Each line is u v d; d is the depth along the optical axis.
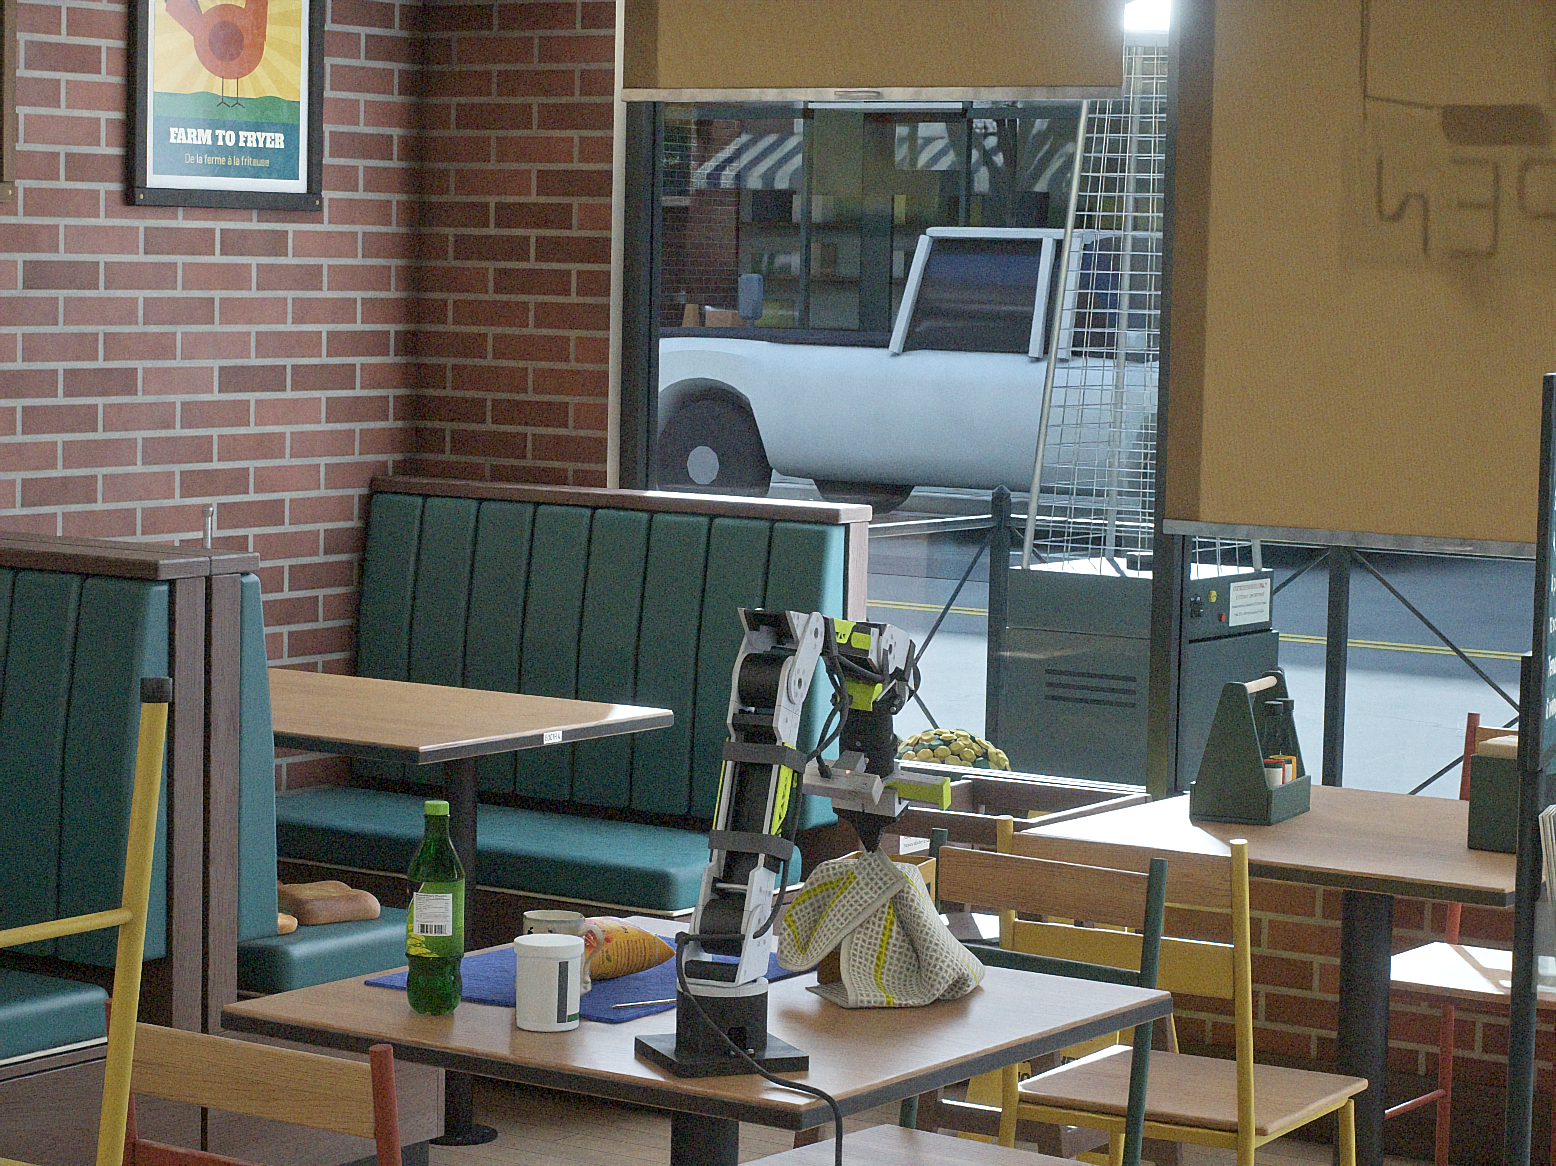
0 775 5.868
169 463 7.407
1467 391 6.611
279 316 7.640
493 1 7.833
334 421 7.800
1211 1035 7.039
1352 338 6.728
